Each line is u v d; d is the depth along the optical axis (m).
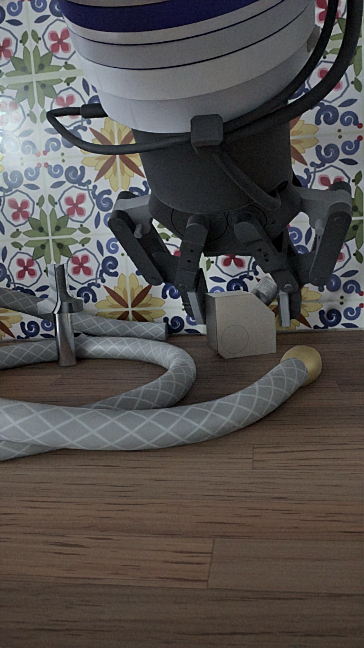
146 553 0.148
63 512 0.173
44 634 0.120
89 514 0.171
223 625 0.120
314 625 0.118
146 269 0.338
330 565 0.138
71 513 0.172
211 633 0.118
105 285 0.441
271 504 0.170
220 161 0.219
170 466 0.202
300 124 0.397
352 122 0.391
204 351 0.381
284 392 0.249
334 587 0.130
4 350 0.360
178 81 0.193
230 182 0.244
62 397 0.295
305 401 0.263
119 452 0.217
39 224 0.439
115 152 0.219
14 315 0.457
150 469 0.200
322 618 0.120
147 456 0.212
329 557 0.141
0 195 0.440
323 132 0.396
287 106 0.210
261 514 0.164
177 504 0.174
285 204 0.278
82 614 0.126
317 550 0.145
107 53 0.195
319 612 0.122
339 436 0.219
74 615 0.126
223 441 0.222
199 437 0.214
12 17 0.412
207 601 0.128
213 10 0.175
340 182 0.287
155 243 0.346
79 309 0.355
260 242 0.295
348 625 0.117
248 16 0.180
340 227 0.283
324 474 0.187
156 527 0.161
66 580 0.139
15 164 0.433
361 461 0.195
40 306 0.356
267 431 0.229
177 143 0.208
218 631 0.118
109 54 0.194
